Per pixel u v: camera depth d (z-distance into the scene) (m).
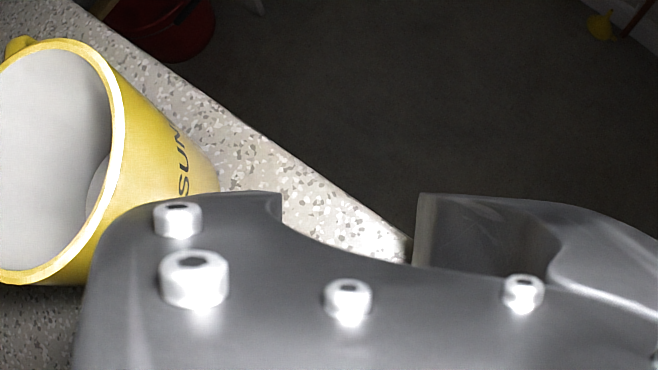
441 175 1.109
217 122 0.223
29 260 0.146
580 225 0.063
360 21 1.225
